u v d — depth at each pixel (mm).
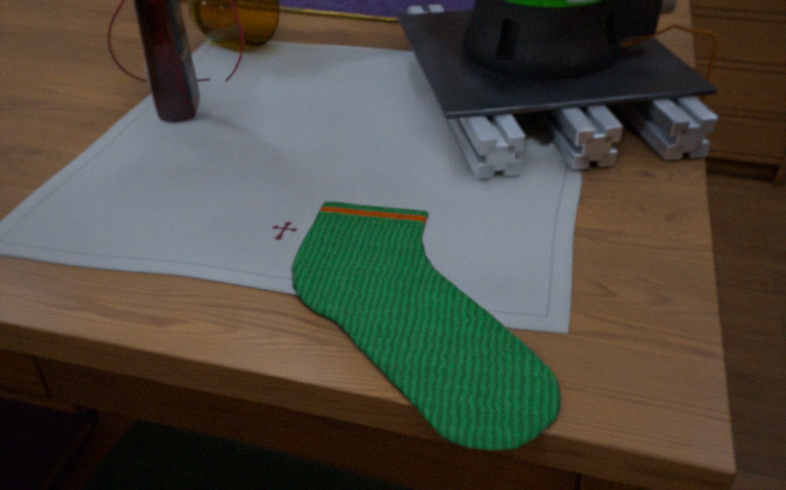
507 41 723
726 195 2207
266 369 480
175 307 529
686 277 548
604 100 677
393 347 487
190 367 493
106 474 1108
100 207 632
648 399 456
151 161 692
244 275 555
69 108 782
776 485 1417
